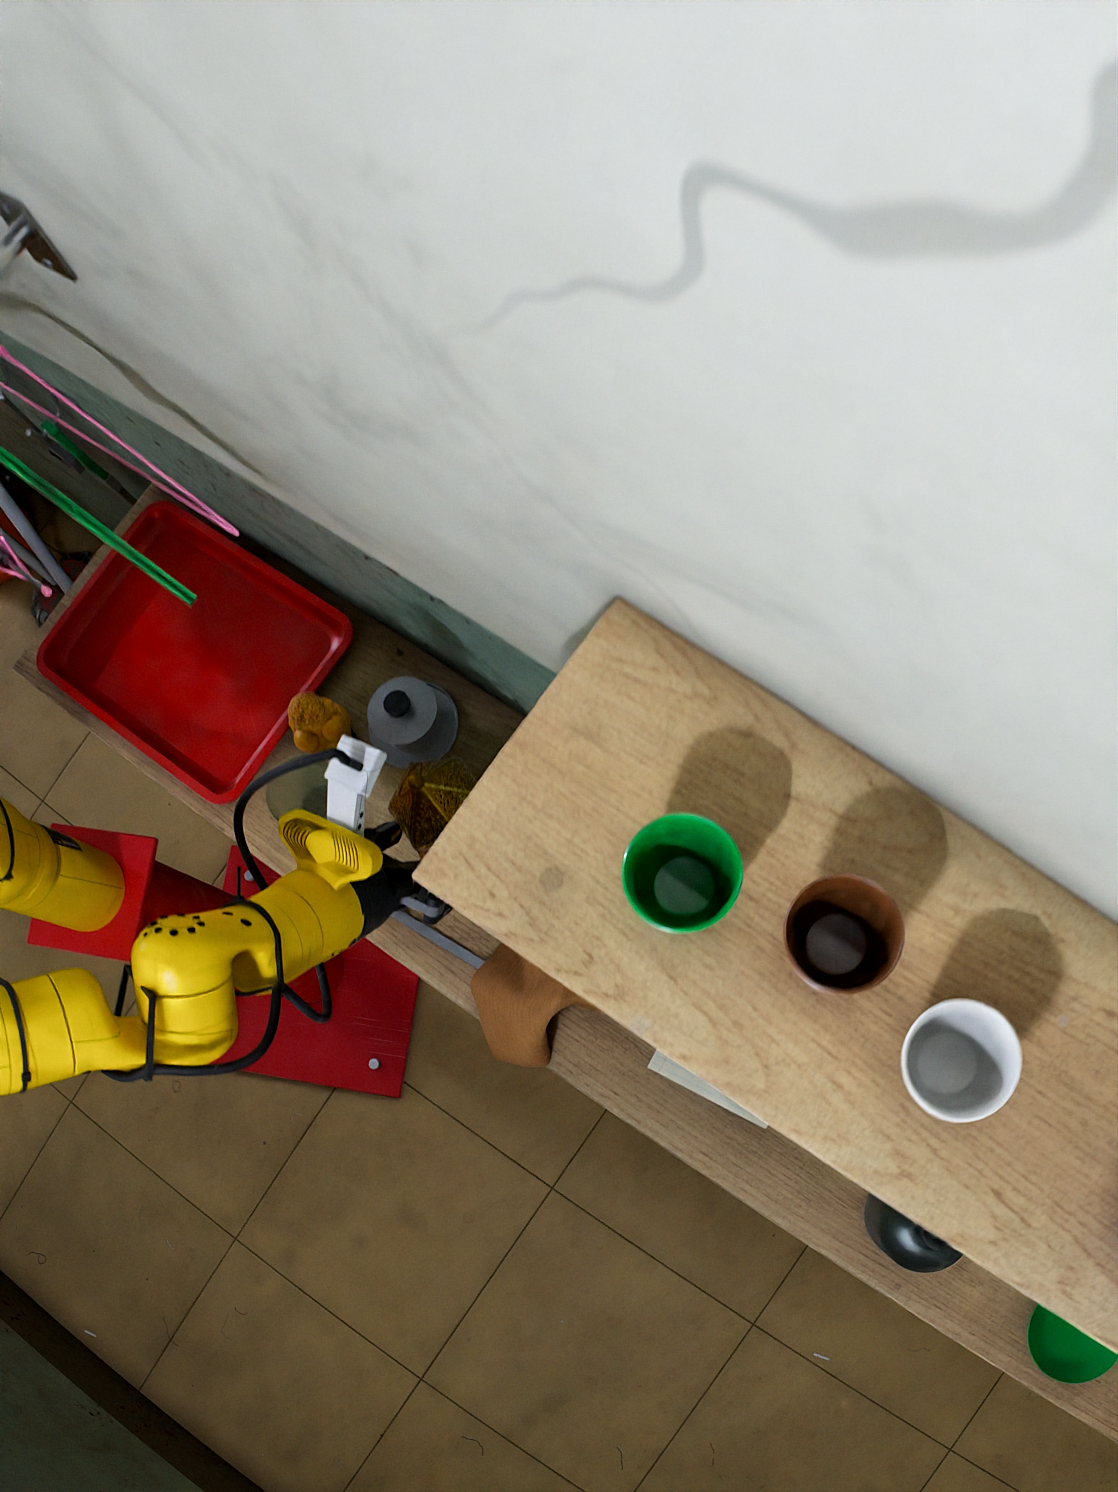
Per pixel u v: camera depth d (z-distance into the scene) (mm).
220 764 1180
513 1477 1897
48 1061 700
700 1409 1917
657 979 652
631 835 663
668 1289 1945
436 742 1184
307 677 1193
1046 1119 642
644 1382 1923
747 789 667
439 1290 1941
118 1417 1779
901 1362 1929
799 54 238
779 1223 1122
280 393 700
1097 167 222
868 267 300
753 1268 1951
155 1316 1928
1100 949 656
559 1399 1917
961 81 221
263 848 1170
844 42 227
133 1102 1980
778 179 285
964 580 429
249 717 1187
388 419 634
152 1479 1679
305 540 1061
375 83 334
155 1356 1917
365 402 629
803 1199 1125
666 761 669
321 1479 1892
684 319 377
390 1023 1991
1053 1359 1098
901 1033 649
